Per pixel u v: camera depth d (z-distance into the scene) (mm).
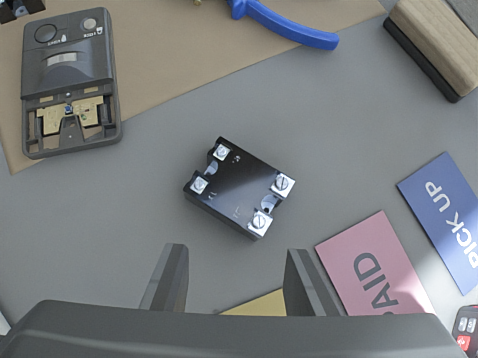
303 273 116
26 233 233
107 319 69
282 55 290
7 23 286
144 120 264
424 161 269
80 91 261
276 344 66
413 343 65
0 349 62
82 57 256
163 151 258
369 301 231
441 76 283
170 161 256
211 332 68
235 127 267
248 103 274
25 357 56
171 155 257
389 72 293
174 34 290
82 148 250
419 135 276
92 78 255
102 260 231
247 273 235
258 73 283
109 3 297
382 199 257
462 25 276
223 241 241
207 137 263
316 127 272
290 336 68
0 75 269
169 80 276
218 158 234
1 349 61
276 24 280
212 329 69
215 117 269
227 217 223
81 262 230
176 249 130
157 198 247
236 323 71
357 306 230
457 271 241
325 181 259
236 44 290
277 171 235
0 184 242
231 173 232
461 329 216
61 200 242
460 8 1324
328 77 287
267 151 263
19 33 283
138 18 293
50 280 224
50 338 62
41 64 253
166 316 72
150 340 64
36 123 250
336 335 68
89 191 245
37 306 71
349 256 240
